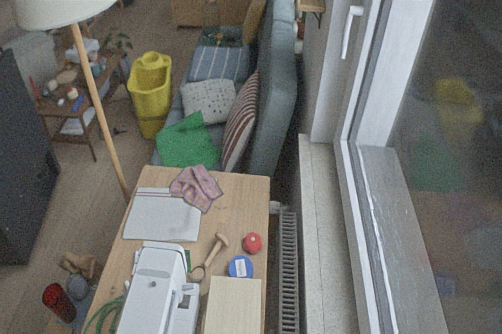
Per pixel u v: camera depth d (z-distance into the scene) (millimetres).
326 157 1124
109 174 2331
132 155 2464
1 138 1617
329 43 938
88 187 2246
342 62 970
